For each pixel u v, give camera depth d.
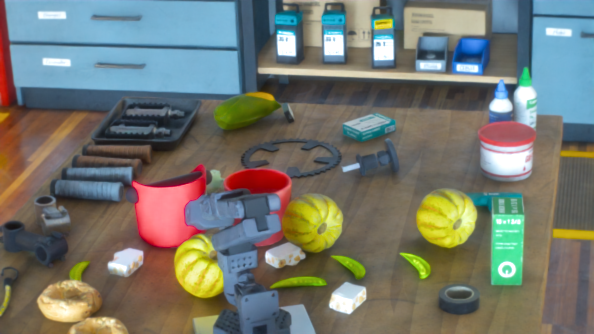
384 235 2.205
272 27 5.405
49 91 5.243
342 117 2.688
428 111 2.700
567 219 4.193
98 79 5.120
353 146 2.550
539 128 2.598
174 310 2.004
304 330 1.908
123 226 2.272
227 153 2.543
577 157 4.631
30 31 5.103
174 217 2.157
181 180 2.195
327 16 4.864
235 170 2.469
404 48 5.067
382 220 2.256
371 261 2.123
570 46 4.594
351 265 2.101
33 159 4.807
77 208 2.344
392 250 2.155
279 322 1.900
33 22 5.086
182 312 1.997
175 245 2.179
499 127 2.412
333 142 2.572
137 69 5.069
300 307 1.969
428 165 2.456
